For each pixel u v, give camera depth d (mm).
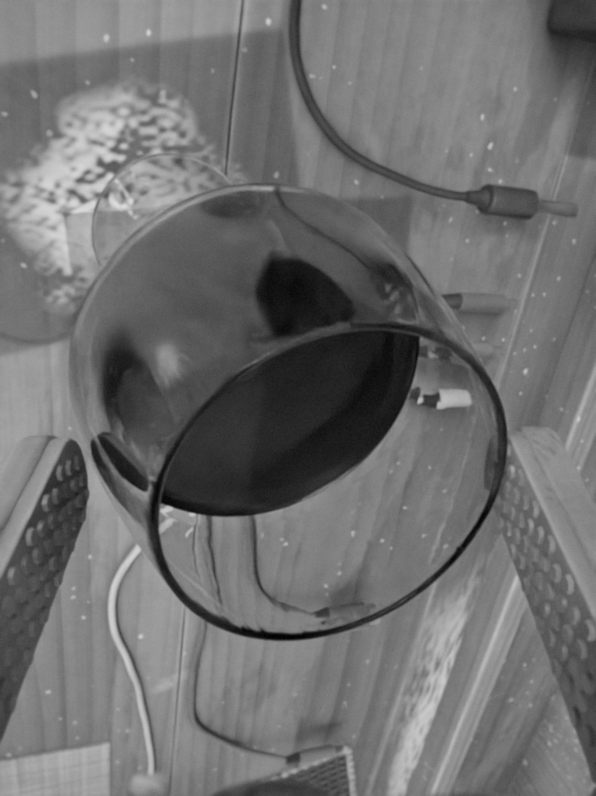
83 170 257
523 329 372
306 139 282
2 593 96
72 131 249
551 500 109
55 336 286
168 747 440
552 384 397
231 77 261
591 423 384
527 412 404
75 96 245
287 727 473
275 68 265
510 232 339
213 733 446
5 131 243
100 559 349
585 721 91
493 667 472
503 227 336
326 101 277
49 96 243
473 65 291
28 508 108
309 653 442
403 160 301
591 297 366
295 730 478
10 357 283
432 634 478
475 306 321
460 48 286
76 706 393
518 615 452
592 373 367
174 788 463
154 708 417
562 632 98
